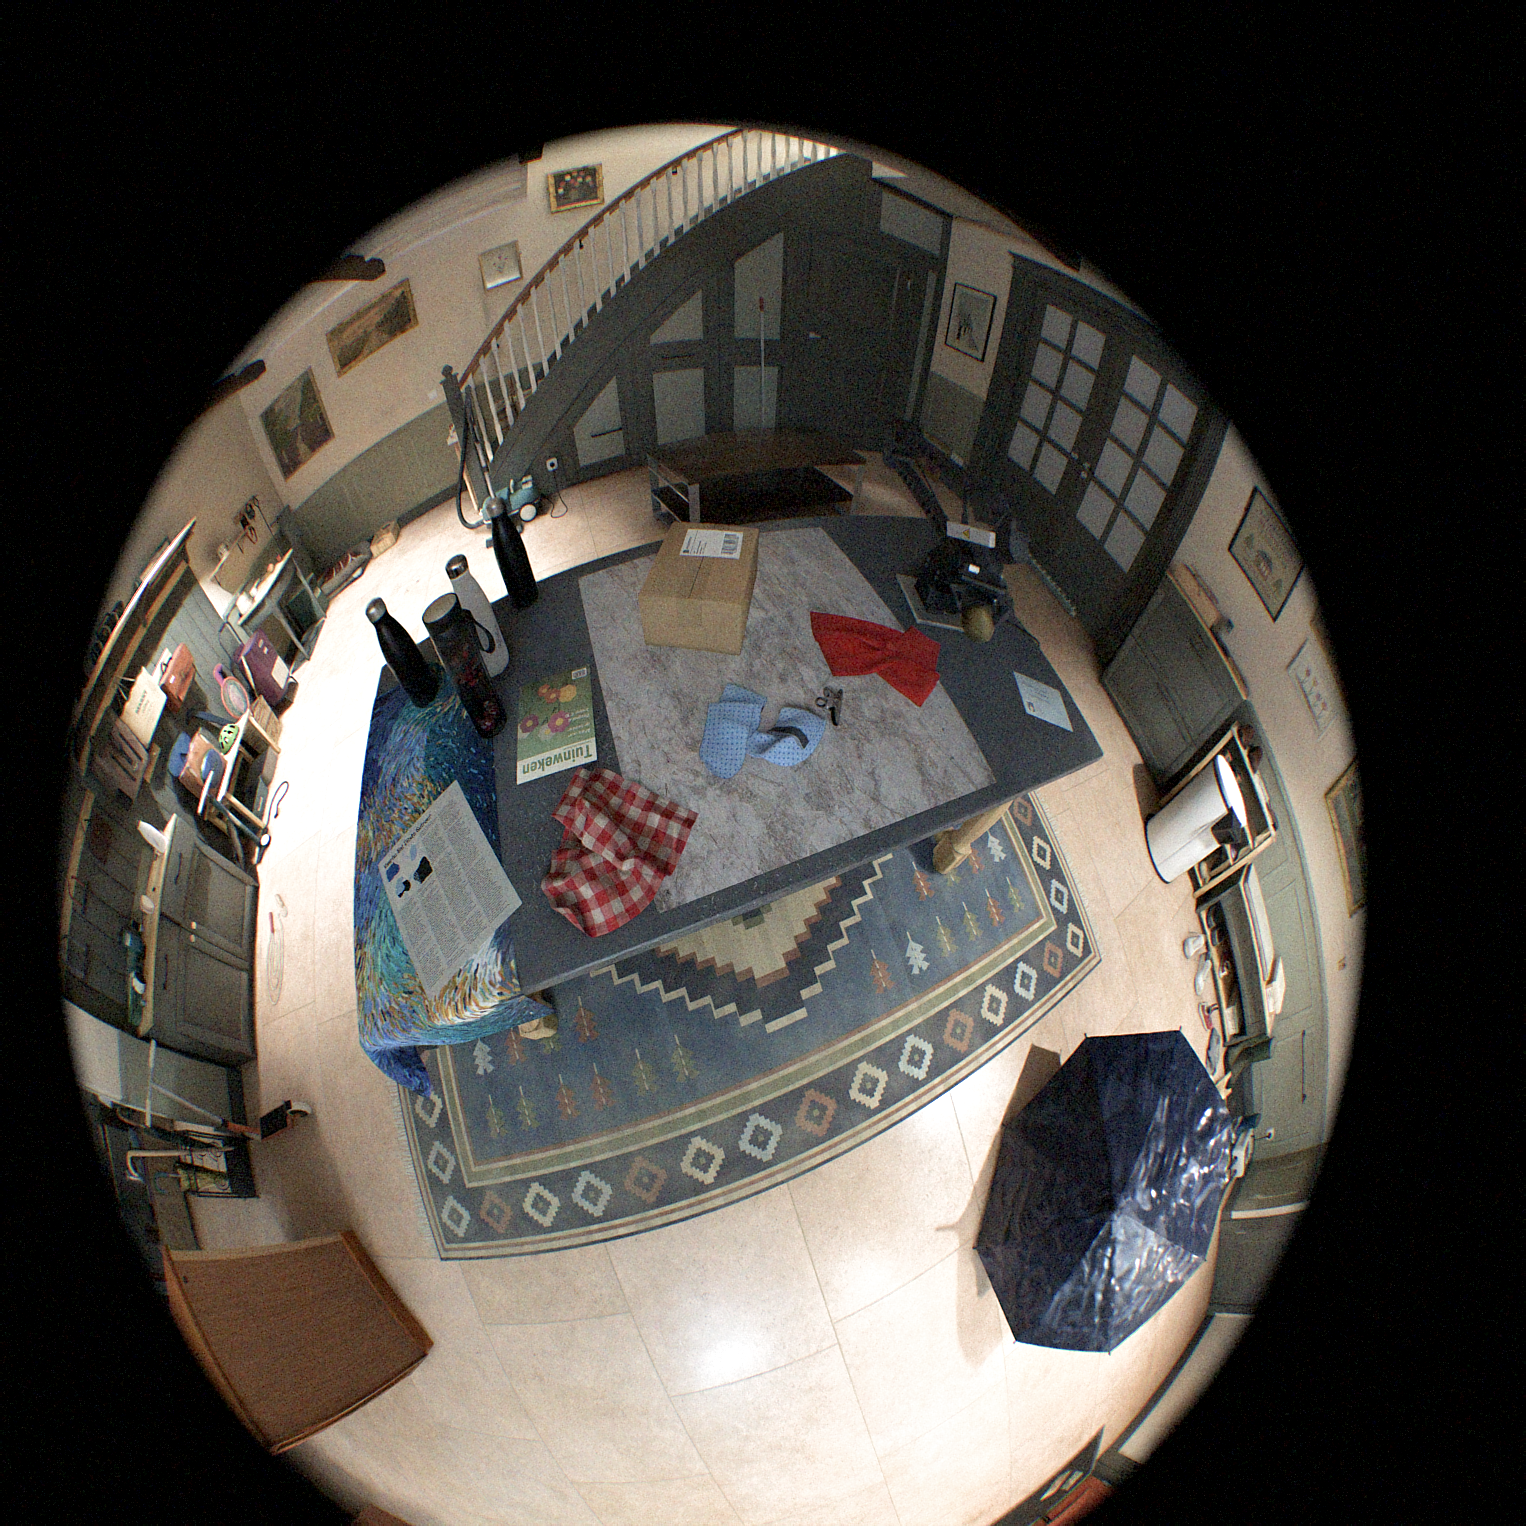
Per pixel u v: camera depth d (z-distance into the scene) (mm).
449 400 1437
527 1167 1172
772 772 688
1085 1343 484
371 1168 1123
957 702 745
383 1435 568
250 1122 1086
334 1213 1027
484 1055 1285
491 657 732
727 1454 792
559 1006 1340
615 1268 1075
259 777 1625
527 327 1614
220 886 1144
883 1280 1032
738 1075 1271
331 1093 1203
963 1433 697
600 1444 796
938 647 781
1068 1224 720
